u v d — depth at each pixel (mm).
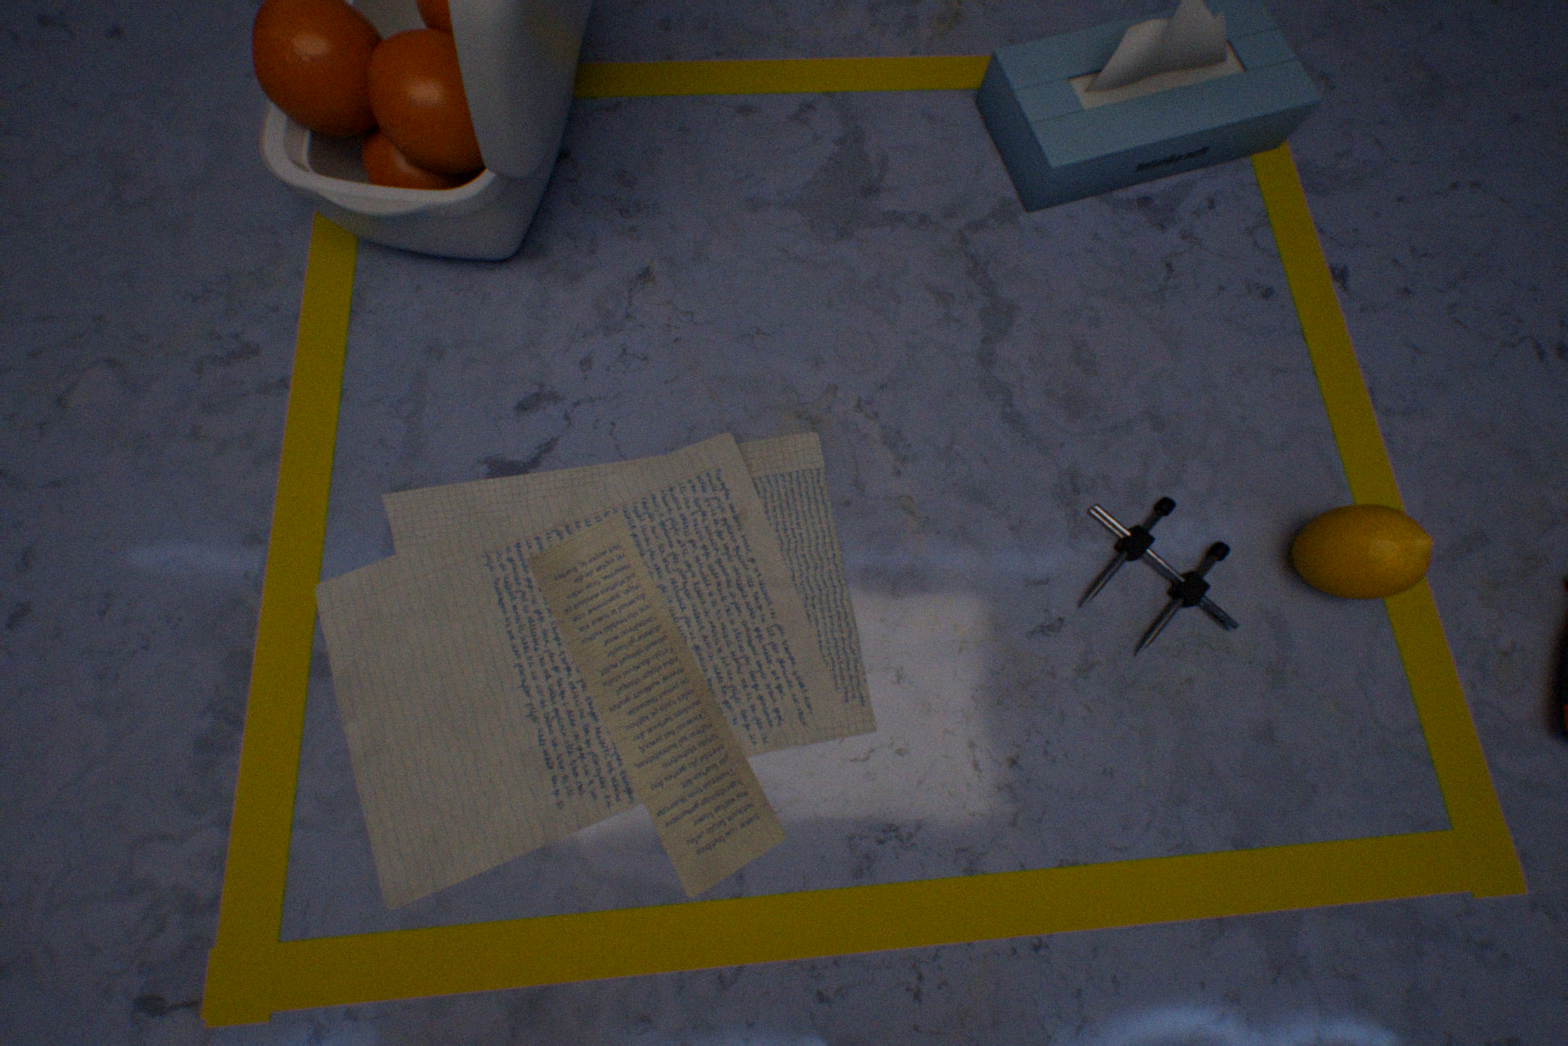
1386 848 428
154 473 467
